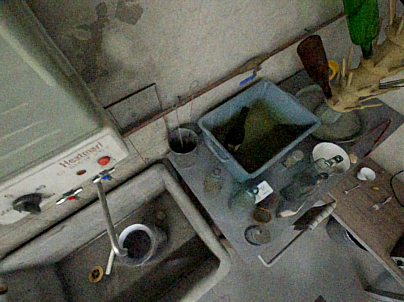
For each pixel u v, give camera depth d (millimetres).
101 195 518
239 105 856
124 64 438
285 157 882
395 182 1177
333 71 1023
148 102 568
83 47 361
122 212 949
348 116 980
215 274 660
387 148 1156
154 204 1063
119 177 811
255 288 1345
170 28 439
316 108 976
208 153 893
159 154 875
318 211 875
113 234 485
